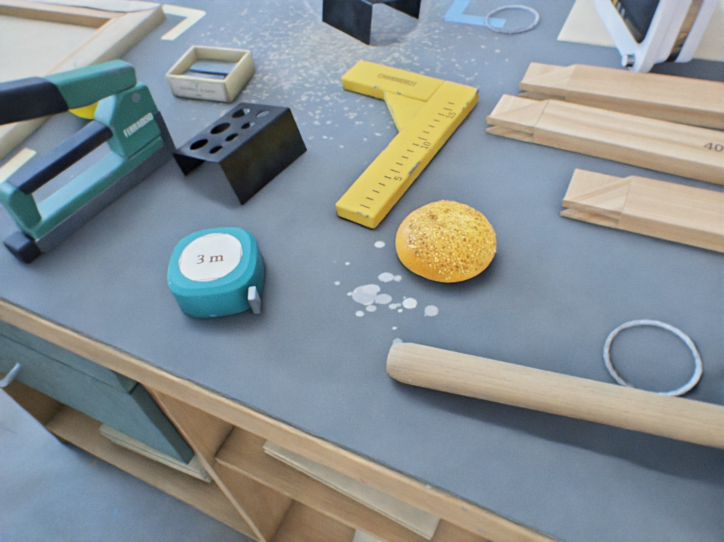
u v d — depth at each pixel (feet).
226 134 1.784
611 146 1.675
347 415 1.288
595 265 1.475
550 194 1.648
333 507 2.554
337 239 1.626
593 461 1.169
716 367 1.267
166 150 1.910
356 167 1.810
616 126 1.710
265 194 1.776
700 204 1.486
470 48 2.164
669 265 1.451
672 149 1.624
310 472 2.603
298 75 2.173
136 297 1.570
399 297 1.477
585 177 1.614
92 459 4.546
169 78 2.111
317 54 2.252
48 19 2.661
